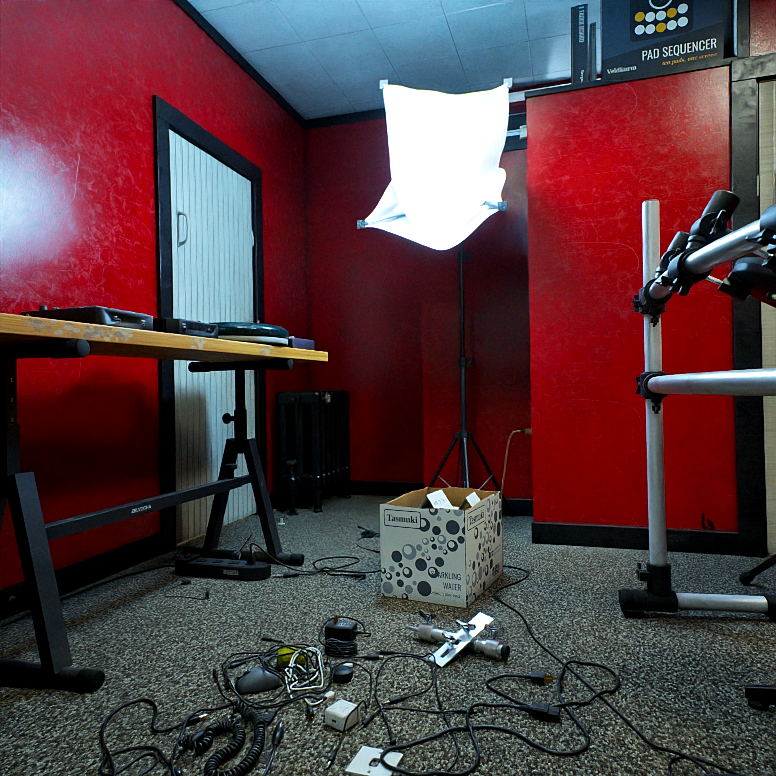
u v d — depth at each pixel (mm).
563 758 945
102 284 1936
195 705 1122
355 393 3353
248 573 1844
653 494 1508
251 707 1110
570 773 909
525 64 2898
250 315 2815
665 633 1411
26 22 1701
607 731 1017
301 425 2900
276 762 946
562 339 2210
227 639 1414
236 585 1806
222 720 1069
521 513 2712
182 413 2313
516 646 1347
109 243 1970
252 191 2855
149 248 2154
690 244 1104
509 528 2475
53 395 1748
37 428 1695
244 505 2733
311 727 1040
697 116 2092
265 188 2982
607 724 1037
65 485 1783
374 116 3319
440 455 2822
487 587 1733
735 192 2045
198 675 1239
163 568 2001
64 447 1781
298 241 3330
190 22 2426
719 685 1169
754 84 2032
